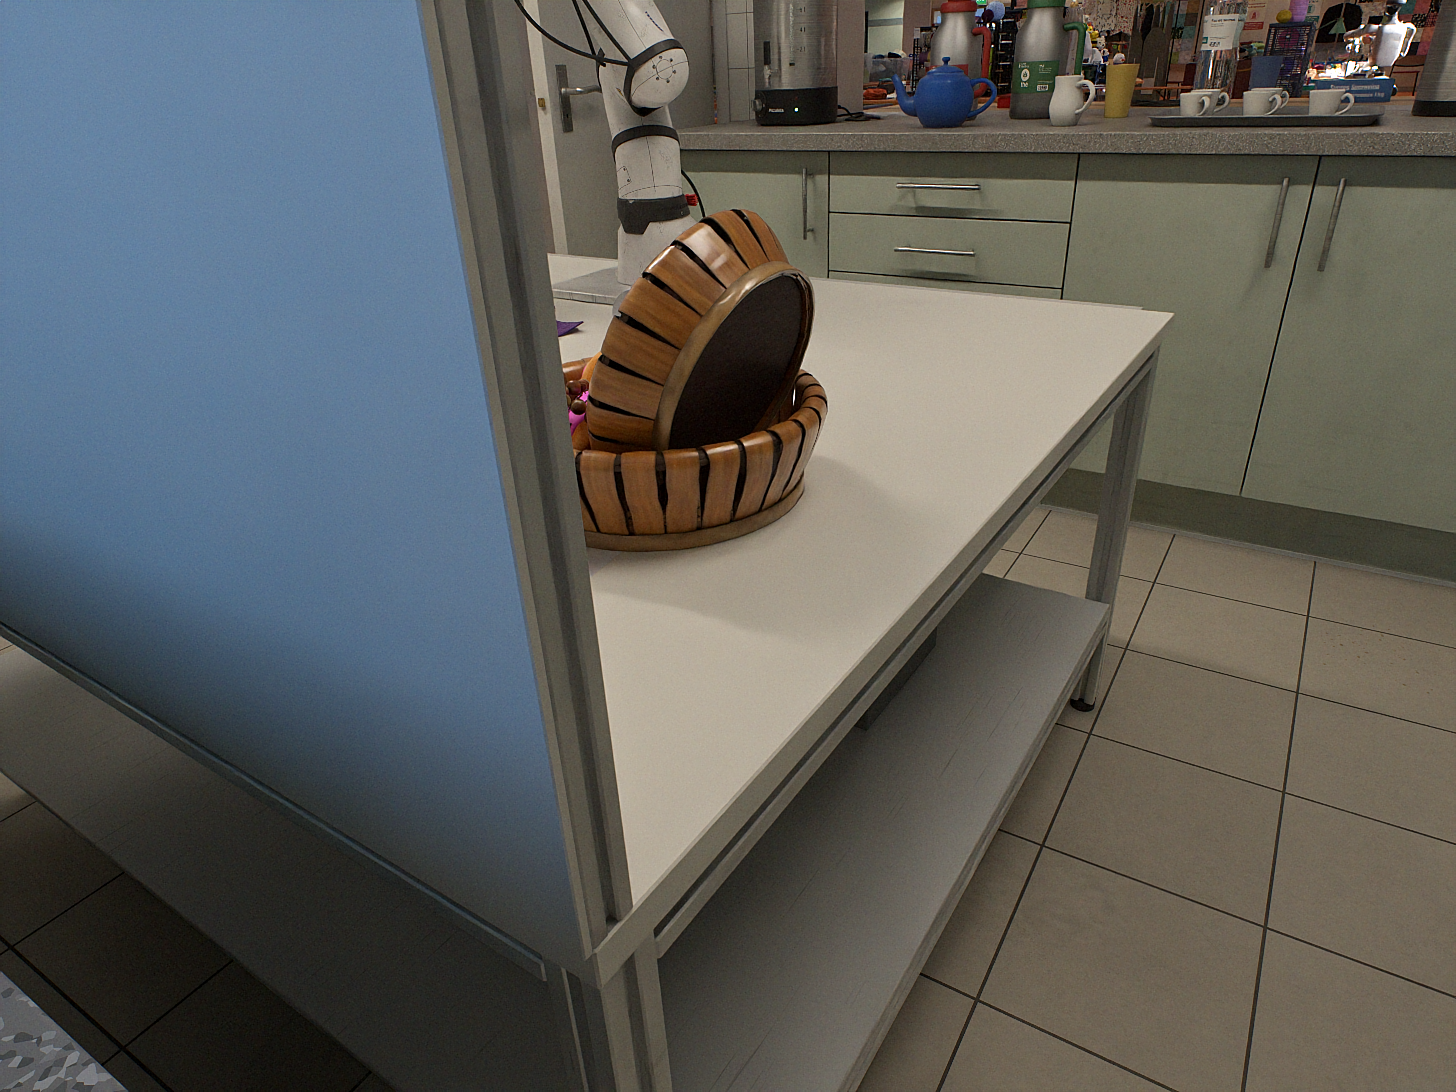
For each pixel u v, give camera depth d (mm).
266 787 601
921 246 2229
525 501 313
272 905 1055
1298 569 2086
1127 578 2081
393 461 331
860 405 1055
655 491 713
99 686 711
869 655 622
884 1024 936
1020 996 1172
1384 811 1427
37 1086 164
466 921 505
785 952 972
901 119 2536
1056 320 1350
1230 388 2001
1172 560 2145
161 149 330
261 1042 1158
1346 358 1865
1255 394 1980
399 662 391
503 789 386
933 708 1325
